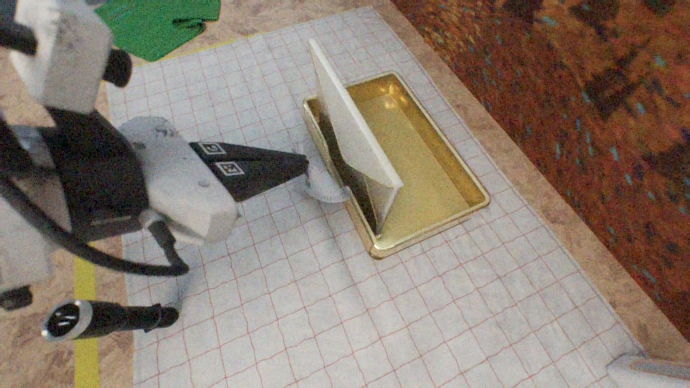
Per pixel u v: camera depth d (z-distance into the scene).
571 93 0.353
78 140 0.112
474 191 0.378
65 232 0.087
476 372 0.320
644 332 0.341
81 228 0.120
